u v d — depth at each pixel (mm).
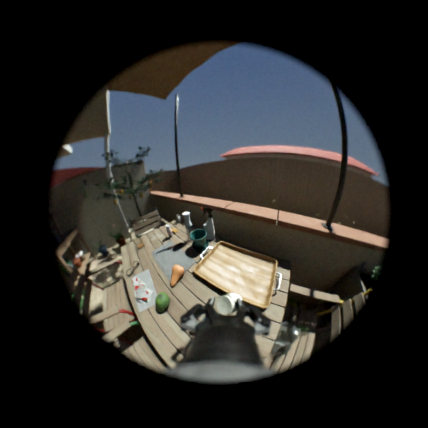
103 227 1083
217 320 73
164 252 552
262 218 542
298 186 2046
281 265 419
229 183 3433
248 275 399
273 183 2488
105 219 1121
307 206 2038
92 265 642
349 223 1152
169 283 354
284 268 399
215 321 71
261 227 579
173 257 519
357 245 160
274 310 214
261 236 601
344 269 222
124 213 1507
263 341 110
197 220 1001
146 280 338
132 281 294
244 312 97
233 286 351
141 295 235
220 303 156
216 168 3506
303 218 470
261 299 271
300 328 164
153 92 359
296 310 284
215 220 824
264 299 268
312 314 203
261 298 276
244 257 515
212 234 678
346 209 1182
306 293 255
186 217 600
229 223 738
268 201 2791
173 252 560
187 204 1010
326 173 1384
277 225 506
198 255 551
